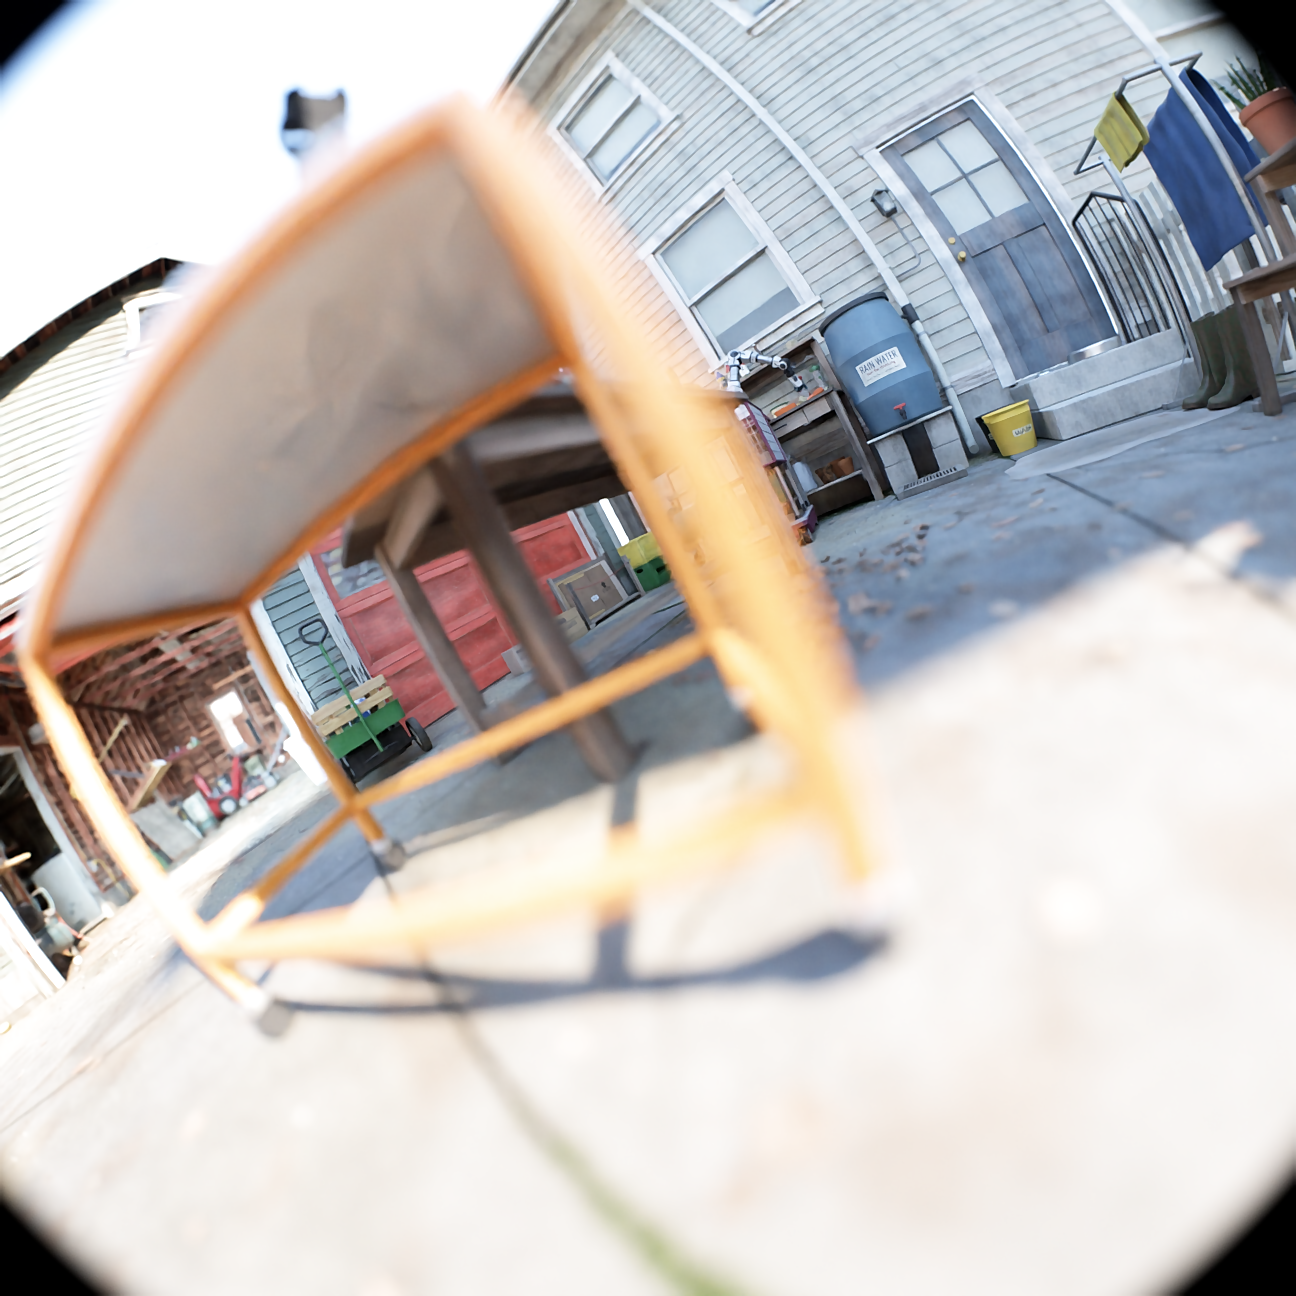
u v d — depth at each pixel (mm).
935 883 269
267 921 733
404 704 2690
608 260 150
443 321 360
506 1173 158
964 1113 107
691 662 1232
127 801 2945
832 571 1388
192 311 146
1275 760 102
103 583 294
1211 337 506
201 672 5612
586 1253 94
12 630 848
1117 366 1111
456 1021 333
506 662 3001
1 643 985
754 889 376
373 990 412
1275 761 101
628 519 4383
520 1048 282
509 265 326
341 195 145
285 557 620
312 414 369
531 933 447
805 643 188
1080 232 1044
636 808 636
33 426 849
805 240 2182
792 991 250
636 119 2210
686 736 795
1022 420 1520
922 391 1913
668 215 2585
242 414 289
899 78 1064
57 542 180
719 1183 128
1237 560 242
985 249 1534
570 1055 263
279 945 265
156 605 433
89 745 2546
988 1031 143
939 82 950
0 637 780
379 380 393
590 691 660
